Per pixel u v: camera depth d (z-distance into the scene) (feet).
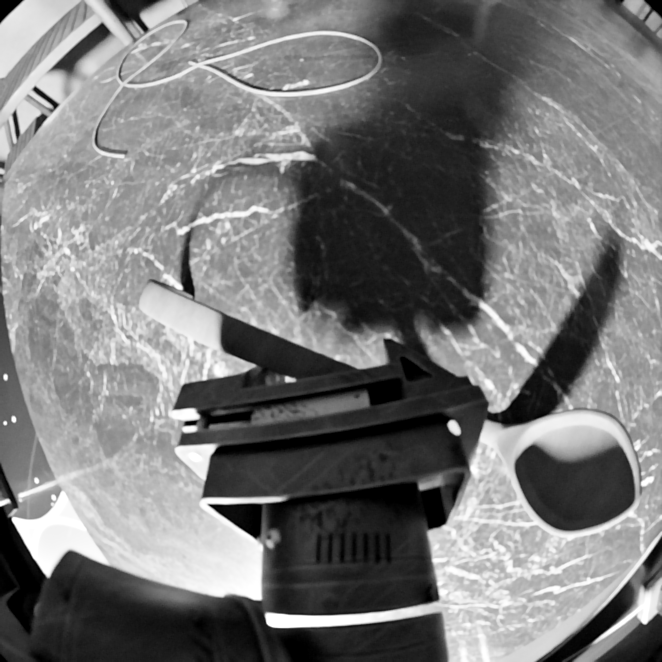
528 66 0.592
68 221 0.723
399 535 0.239
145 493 0.663
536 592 0.549
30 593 2.734
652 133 0.529
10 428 0.749
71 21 0.651
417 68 0.627
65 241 0.720
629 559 0.506
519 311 0.591
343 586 0.194
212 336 0.466
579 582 0.531
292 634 0.167
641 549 0.500
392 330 0.617
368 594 0.188
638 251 0.552
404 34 0.634
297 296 0.637
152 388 0.665
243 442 0.303
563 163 0.582
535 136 0.591
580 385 0.569
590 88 0.564
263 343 0.478
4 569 2.564
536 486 0.493
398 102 0.629
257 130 0.661
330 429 0.297
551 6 0.569
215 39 0.701
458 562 0.583
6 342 0.758
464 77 0.613
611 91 0.551
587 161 0.573
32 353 0.726
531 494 0.484
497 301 0.597
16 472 0.747
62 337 0.706
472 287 0.603
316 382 0.351
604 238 0.568
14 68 0.766
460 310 0.604
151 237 0.678
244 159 0.660
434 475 0.250
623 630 0.453
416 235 0.617
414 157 0.622
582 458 0.441
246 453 0.306
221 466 0.297
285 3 0.683
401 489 0.284
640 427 0.539
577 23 0.555
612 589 0.506
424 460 0.262
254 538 0.360
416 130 0.623
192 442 0.313
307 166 0.644
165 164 0.685
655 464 0.521
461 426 0.307
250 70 0.674
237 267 0.651
